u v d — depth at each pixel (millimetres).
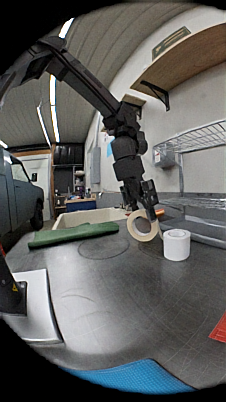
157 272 189
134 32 460
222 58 217
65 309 77
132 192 288
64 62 63
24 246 187
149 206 269
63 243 271
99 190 1839
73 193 2974
